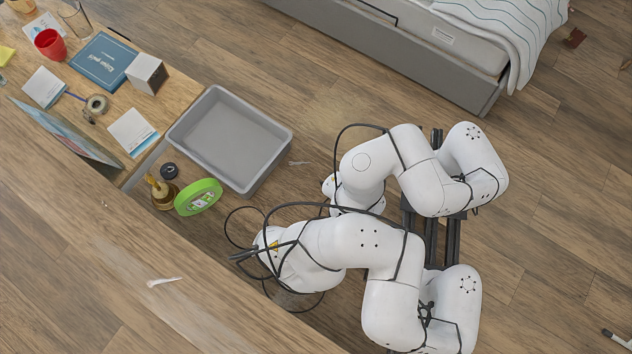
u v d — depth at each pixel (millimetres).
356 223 577
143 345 1672
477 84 1905
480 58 1834
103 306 1729
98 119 1237
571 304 1770
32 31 1362
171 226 1070
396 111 2149
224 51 2280
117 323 1703
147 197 1100
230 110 1207
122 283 672
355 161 719
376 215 606
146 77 1199
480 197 740
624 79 2288
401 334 565
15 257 1798
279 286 1017
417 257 605
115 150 1197
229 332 648
